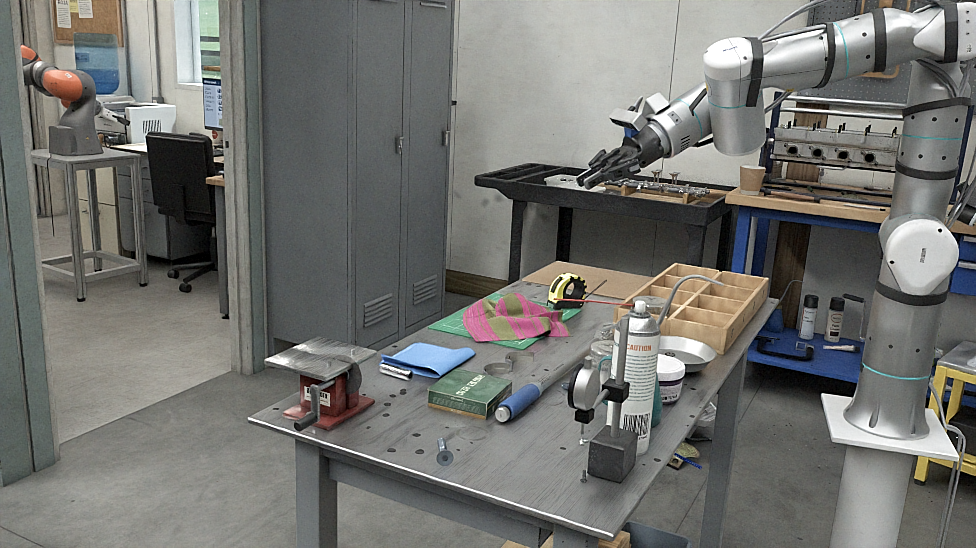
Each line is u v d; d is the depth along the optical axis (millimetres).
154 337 4028
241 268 3524
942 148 1551
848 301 3930
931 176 1563
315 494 1324
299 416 1281
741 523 2683
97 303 4475
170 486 2735
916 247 1524
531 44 4407
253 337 3616
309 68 3287
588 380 1032
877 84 3664
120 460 2882
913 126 1572
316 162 3369
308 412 1282
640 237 4347
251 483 2777
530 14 4374
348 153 3284
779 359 3582
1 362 2606
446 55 3778
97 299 4540
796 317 4060
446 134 3851
